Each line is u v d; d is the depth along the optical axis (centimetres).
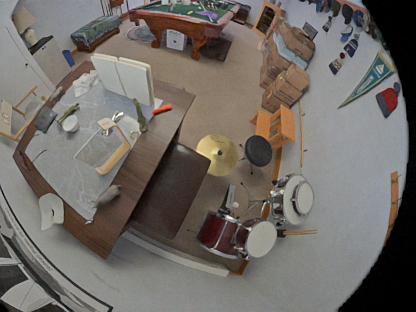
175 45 209.9
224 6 162.6
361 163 30.1
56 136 52.2
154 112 57.2
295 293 26.5
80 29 180.2
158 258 84.4
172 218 58.0
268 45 212.4
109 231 40.0
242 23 305.9
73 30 177.6
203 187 131.6
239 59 219.2
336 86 63.0
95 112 57.7
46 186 43.3
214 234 83.4
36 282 12.1
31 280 11.2
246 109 171.4
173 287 51.4
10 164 57.6
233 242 75.1
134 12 134.9
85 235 38.2
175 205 60.7
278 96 144.9
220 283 67.4
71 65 193.7
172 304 35.6
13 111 96.6
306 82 104.2
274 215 68.7
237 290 57.5
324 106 80.9
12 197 37.3
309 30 100.9
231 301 42.8
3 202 27.5
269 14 238.7
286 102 144.1
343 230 26.3
